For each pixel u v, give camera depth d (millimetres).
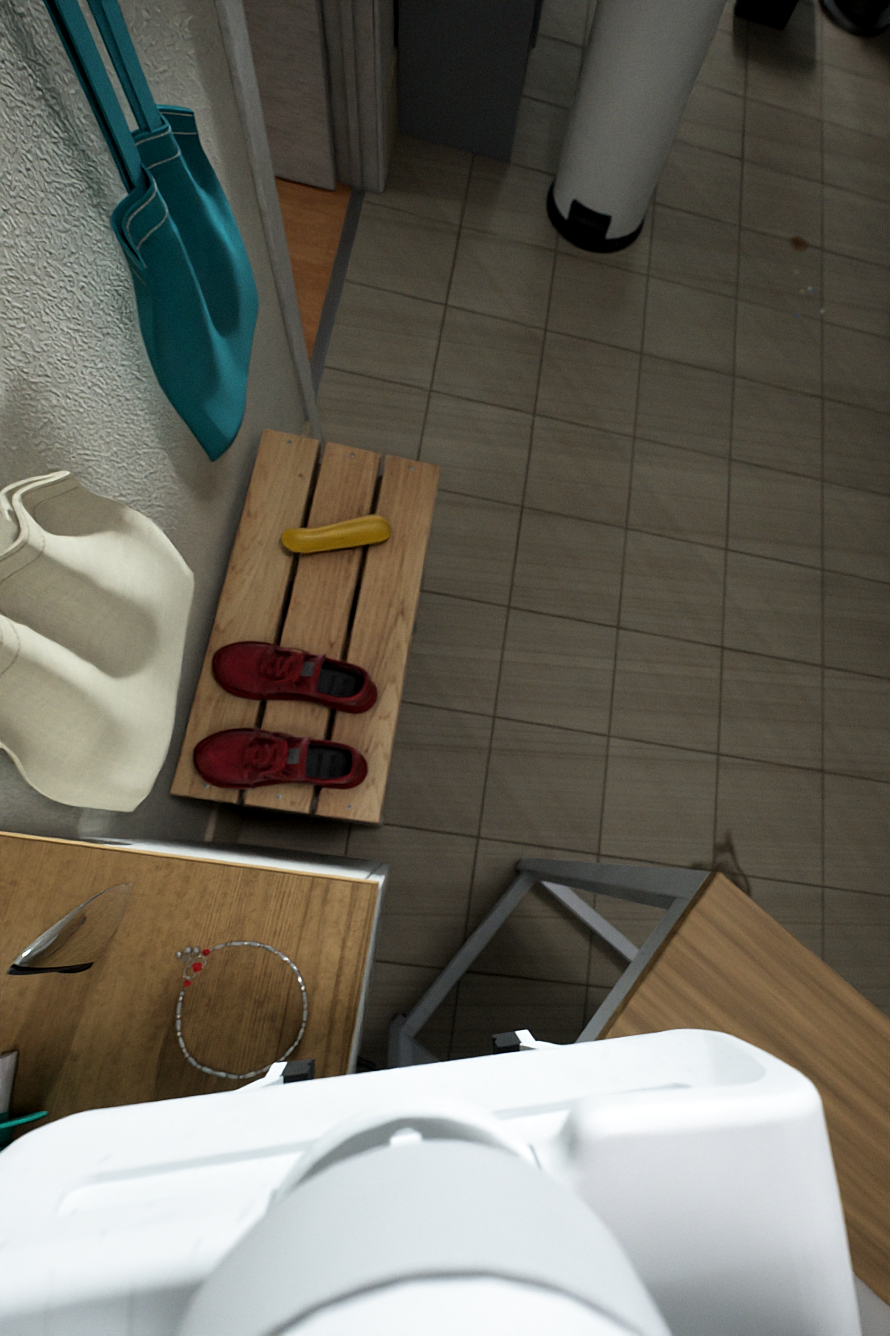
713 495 1644
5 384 458
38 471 509
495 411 1597
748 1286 105
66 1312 90
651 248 1804
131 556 547
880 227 1974
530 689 1442
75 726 497
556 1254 67
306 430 1306
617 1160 107
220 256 607
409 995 1255
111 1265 94
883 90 2129
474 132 1726
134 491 666
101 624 515
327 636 932
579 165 1619
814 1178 112
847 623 1620
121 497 642
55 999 348
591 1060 161
